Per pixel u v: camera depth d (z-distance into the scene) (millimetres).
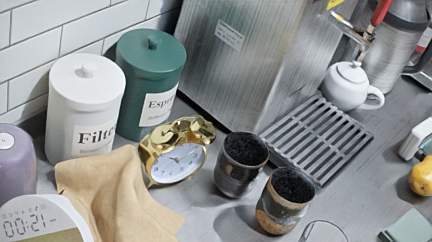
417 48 1501
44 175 971
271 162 1140
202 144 977
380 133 1297
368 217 1103
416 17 1244
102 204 919
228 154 1056
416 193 1167
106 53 1053
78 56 947
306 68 1116
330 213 1085
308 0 920
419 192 1156
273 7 963
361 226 1082
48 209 762
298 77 1111
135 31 1035
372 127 1304
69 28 926
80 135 925
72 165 945
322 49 1123
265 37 999
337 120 1259
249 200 1056
